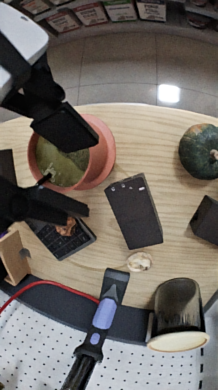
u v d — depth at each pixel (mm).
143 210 194
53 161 153
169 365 189
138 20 440
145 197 187
